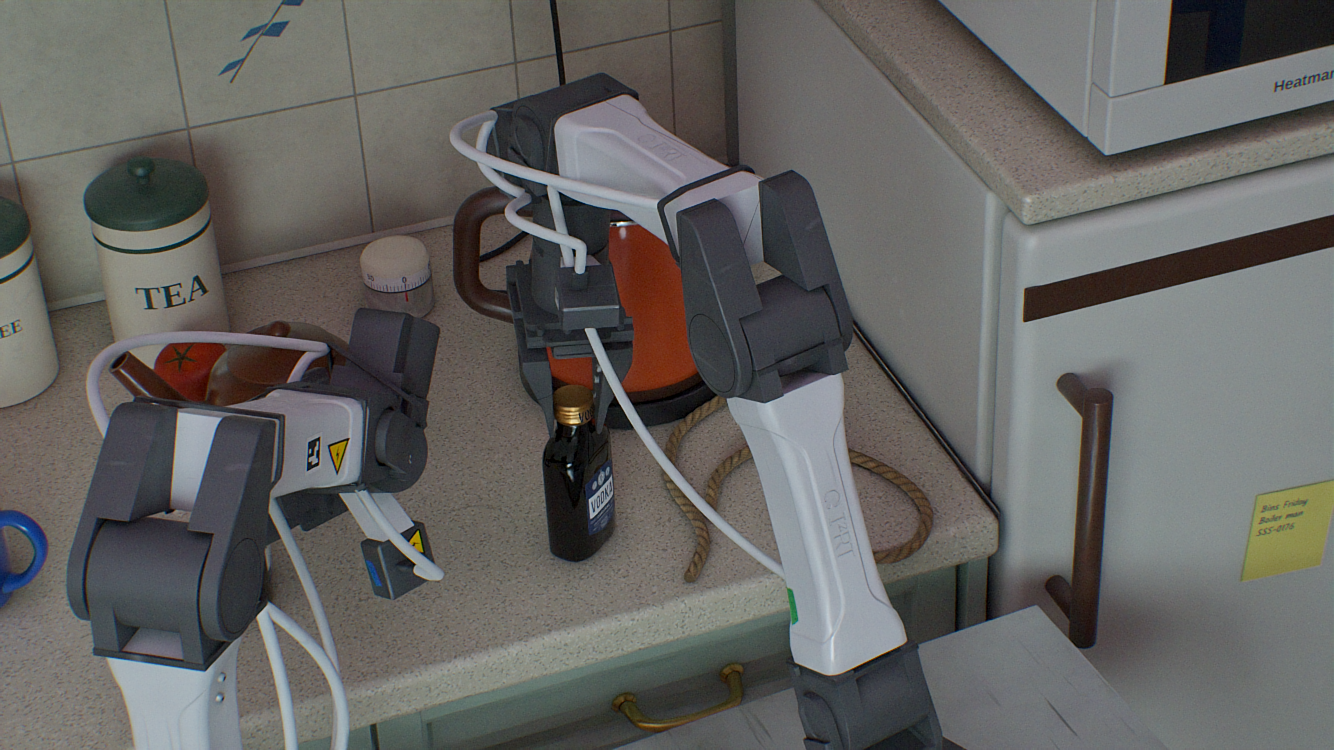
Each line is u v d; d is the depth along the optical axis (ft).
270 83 7.420
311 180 7.639
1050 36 6.195
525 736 6.569
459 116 7.695
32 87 7.178
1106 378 6.417
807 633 5.537
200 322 7.245
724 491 6.712
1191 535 6.834
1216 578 6.959
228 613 4.641
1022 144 6.231
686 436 6.919
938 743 5.642
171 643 4.727
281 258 7.735
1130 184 6.118
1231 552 6.923
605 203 5.528
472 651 6.231
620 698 6.593
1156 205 6.189
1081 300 6.241
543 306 6.185
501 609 6.356
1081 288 6.220
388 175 7.720
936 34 6.719
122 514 4.662
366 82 7.525
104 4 7.119
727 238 5.250
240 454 4.664
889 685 5.544
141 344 5.358
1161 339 6.409
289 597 6.432
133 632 4.749
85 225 7.464
